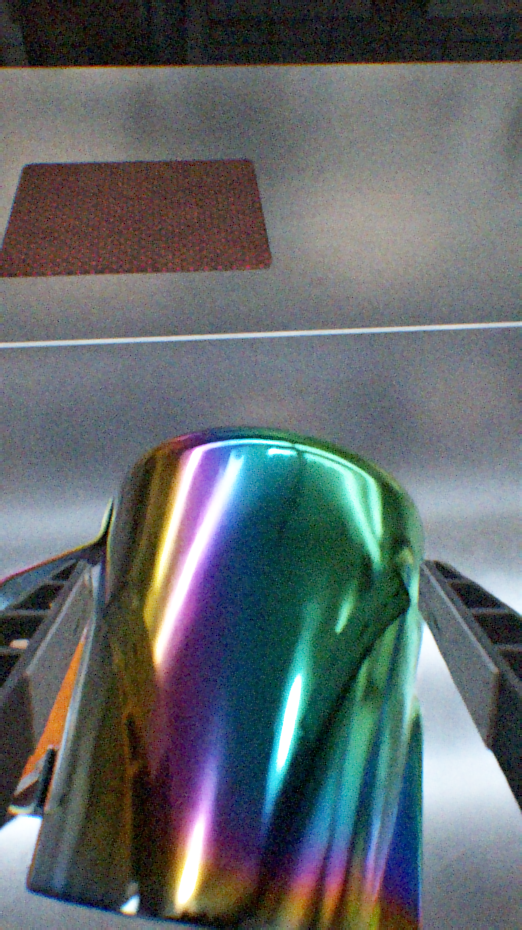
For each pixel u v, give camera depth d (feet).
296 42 8.002
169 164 3.055
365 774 0.503
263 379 2.157
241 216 2.780
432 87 3.693
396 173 3.057
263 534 0.539
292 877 0.448
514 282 2.527
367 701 0.518
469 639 0.449
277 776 0.467
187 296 2.432
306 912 0.446
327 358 2.228
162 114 3.406
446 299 2.451
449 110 3.504
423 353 2.254
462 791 1.374
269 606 0.514
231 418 2.042
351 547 0.551
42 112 3.392
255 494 0.556
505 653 0.428
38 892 0.477
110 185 2.922
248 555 0.531
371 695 0.522
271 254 2.617
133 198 2.855
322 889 0.457
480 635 0.444
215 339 2.280
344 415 2.060
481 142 3.274
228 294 2.445
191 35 6.168
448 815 1.345
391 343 2.285
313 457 0.576
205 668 0.494
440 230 2.753
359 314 2.384
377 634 0.541
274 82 3.696
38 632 0.445
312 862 0.457
